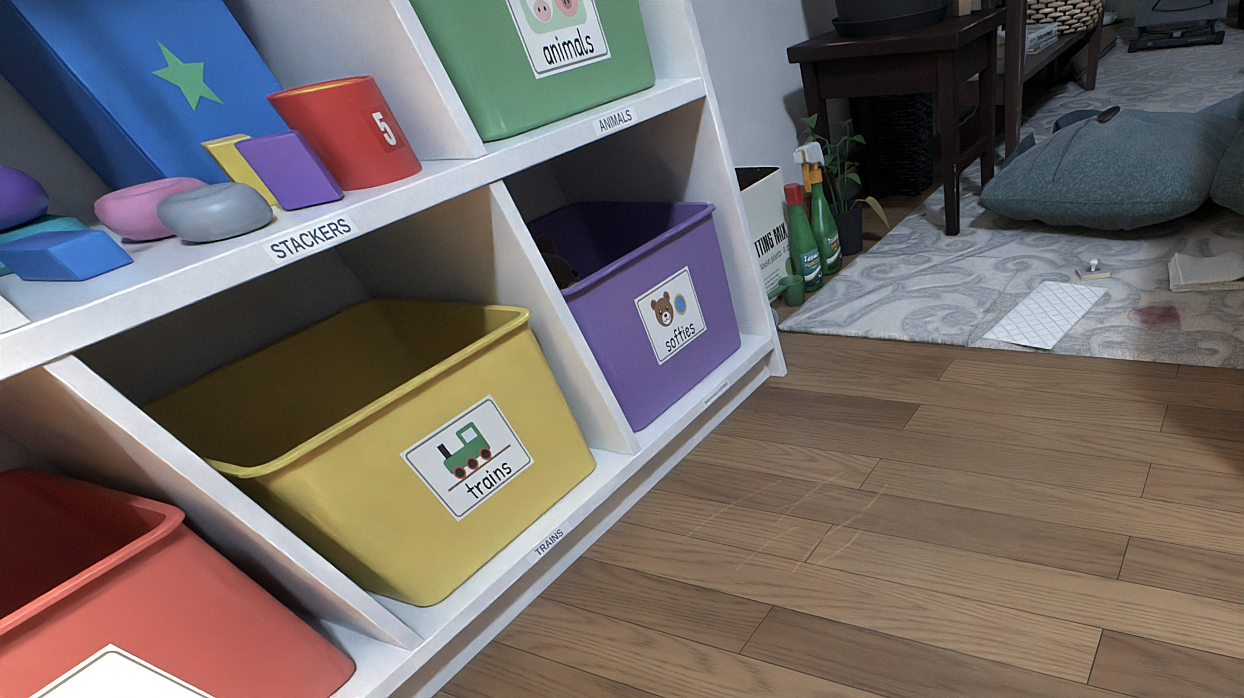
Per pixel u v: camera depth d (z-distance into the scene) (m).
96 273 0.413
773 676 0.630
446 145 0.544
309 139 0.483
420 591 0.627
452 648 0.668
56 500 0.546
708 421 0.947
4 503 0.528
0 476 0.522
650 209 0.875
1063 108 2.063
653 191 0.876
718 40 1.151
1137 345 0.972
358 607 0.553
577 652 0.681
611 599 0.732
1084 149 1.197
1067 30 1.848
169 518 0.446
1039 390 0.935
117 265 0.421
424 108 0.524
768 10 1.244
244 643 0.504
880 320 1.133
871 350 1.081
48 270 0.409
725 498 0.840
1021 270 1.214
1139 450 0.811
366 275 0.724
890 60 1.187
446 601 0.651
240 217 0.439
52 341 0.365
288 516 0.545
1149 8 2.537
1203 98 1.950
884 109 1.511
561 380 0.737
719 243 0.900
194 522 0.529
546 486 0.725
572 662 0.672
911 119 1.507
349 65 0.519
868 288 1.238
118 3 0.448
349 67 0.521
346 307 0.733
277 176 0.467
